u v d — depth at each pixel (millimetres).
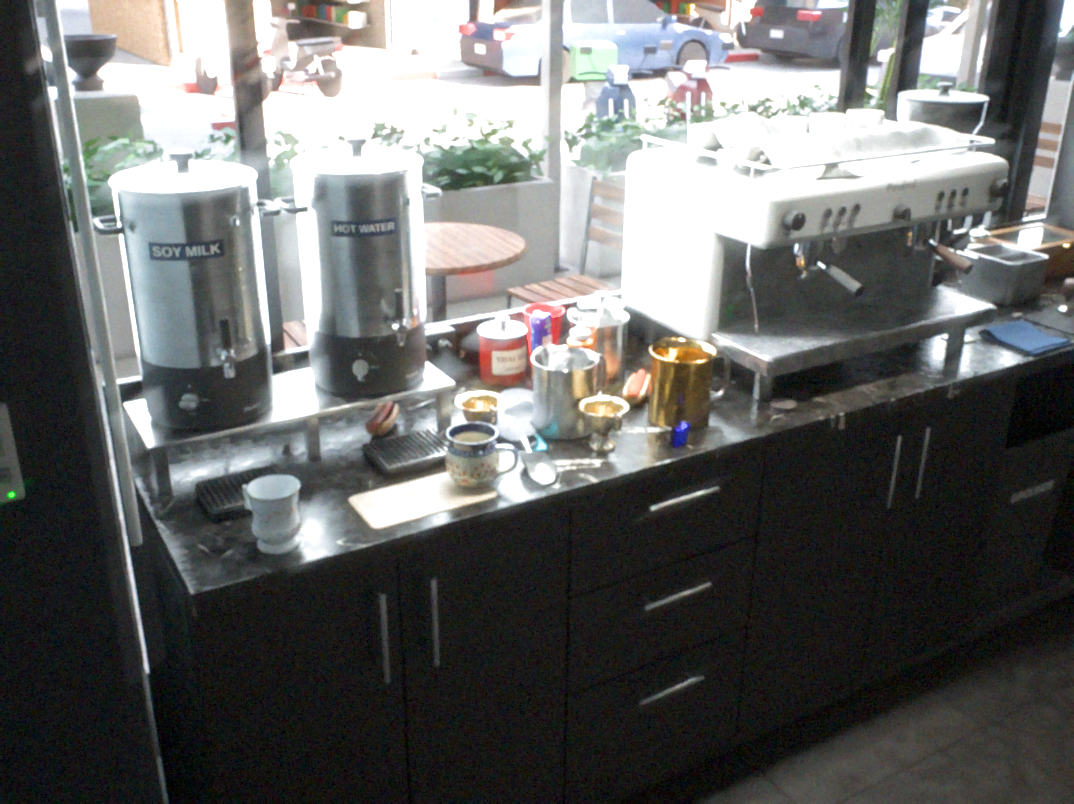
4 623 1285
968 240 3221
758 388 2258
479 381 2349
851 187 2165
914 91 2791
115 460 2081
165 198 1690
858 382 2363
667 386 2088
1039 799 2443
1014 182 3279
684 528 2137
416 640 1875
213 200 1718
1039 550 3040
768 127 2403
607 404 2052
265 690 1745
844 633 2559
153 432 1857
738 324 2349
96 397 1260
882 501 2455
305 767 1844
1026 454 2785
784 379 2376
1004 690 2803
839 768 2530
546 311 2436
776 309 2395
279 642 1727
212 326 1790
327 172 1838
